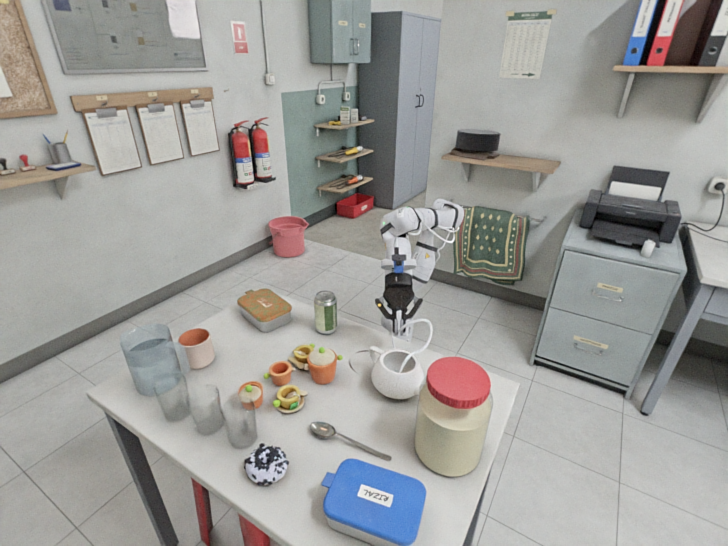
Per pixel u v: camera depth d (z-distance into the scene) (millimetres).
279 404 901
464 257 2639
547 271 2458
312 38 3158
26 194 1868
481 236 2472
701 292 1513
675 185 1953
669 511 1440
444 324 2442
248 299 1240
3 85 1692
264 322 1157
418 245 1383
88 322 2266
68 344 2204
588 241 1814
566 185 2208
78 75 1922
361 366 1055
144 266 2471
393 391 919
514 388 989
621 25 1821
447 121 2410
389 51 3613
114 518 1405
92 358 2146
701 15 1676
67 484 1515
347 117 3482
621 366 1845
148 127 2247
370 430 874
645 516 1424
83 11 1868
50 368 2075
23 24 1691
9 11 1650
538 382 2010
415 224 1117
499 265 2489
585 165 2121
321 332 1165
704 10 1666
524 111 2170
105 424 1763
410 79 3852
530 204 2350
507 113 2219
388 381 920
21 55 1717
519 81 2125
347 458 813
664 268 1610
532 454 1644
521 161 2163
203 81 2488
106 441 1685
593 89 1971
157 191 2417
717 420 1806
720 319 1522
